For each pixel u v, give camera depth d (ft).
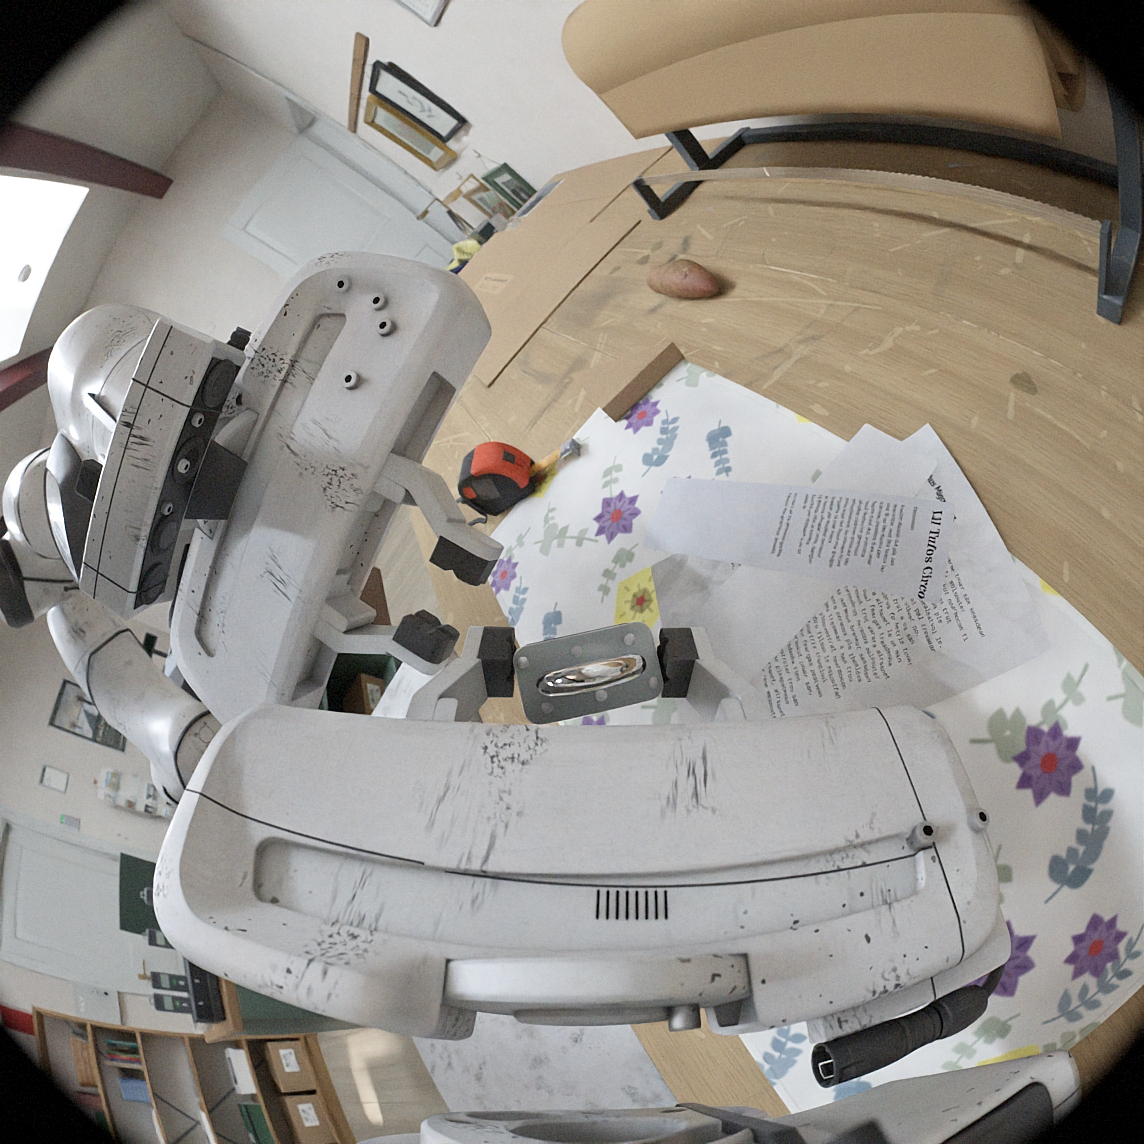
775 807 0.291
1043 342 0.588
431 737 0.342
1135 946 0.178
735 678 0.432
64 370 0.428
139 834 6.698
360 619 0.533
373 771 0.312
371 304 0.440
